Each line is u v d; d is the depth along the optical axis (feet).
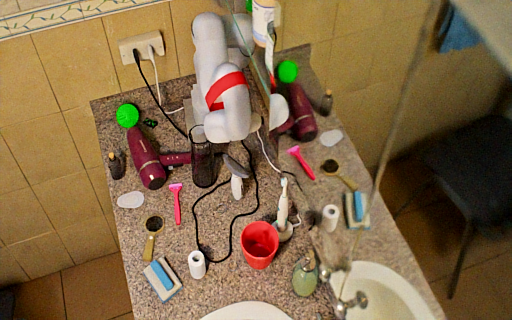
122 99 5.626
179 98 5.919
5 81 5.011
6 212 6.394
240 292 4.697
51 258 7.455
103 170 6.466
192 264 4.572
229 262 4.840
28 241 6.975
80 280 7.691
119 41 5.104
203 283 4.740
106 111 5.672
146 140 5.366
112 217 7.258
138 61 5.101
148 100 5.772
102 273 7.755
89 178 6.497
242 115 4.035
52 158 5.999
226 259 4.872
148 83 5.679
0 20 4.526
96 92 5.516
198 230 5.037
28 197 6.341
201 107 5.515
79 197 6.683
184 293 4.687
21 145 5.684
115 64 5.335
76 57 5.105
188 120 5.748
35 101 5.318
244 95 4.066
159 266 4.672
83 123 5.774
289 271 4.815
